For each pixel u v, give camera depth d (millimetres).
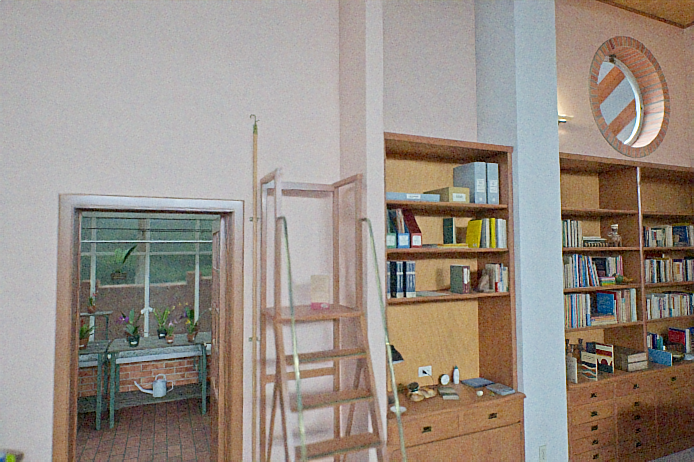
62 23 2486
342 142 3100
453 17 3621
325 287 2630
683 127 4848
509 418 3086
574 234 3555
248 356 2816
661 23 4776
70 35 2499
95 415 4746
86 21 2535
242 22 2905
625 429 3568
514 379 3189
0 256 2319
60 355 2393
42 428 2357
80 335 4429
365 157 2740
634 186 3906
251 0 2936
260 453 2644
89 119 2517
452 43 3604
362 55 2804
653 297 3934
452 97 3578
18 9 2404
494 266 3228
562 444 3277
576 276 3543
